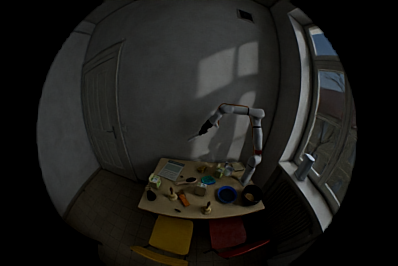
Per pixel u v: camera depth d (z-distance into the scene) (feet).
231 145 3.659
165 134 3.509
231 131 3.424
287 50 1.533
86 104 2.853
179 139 3.581
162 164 3.405
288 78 2.025
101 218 1.690
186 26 1.911
